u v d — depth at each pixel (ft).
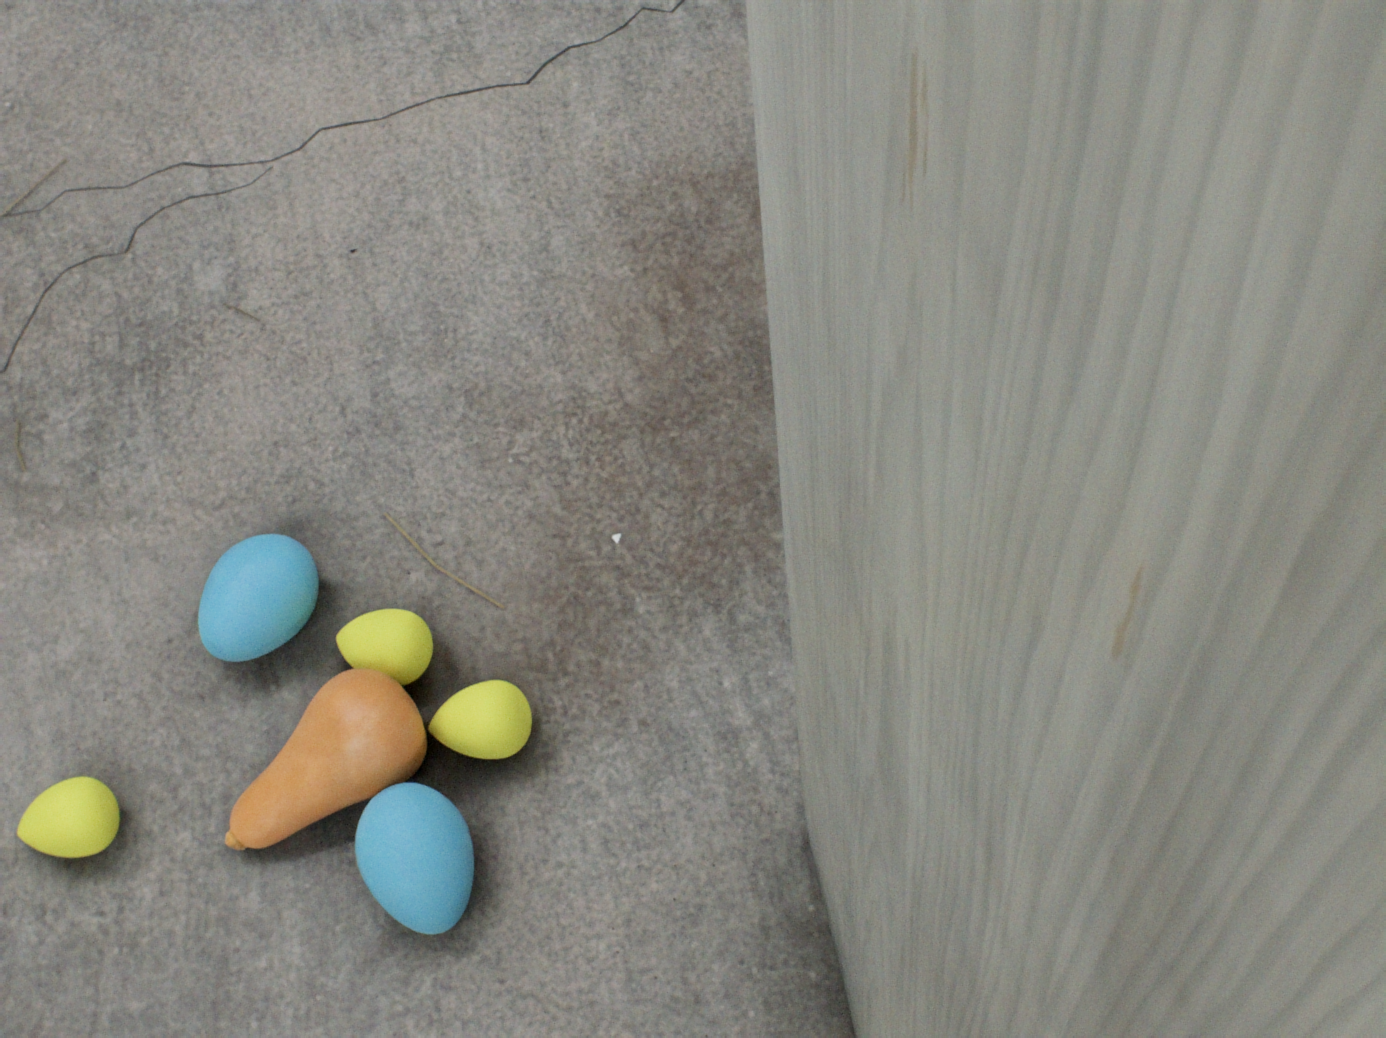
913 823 1.667
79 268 4.076
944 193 0.942
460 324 3.943
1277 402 0.532
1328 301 0.479
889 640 1.561
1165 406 0.642
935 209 0.974
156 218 4.124
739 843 3.395
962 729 1.260
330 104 4.238
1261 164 0.506
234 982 3.338
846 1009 3.247
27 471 3.850
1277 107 0.486
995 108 0.796
